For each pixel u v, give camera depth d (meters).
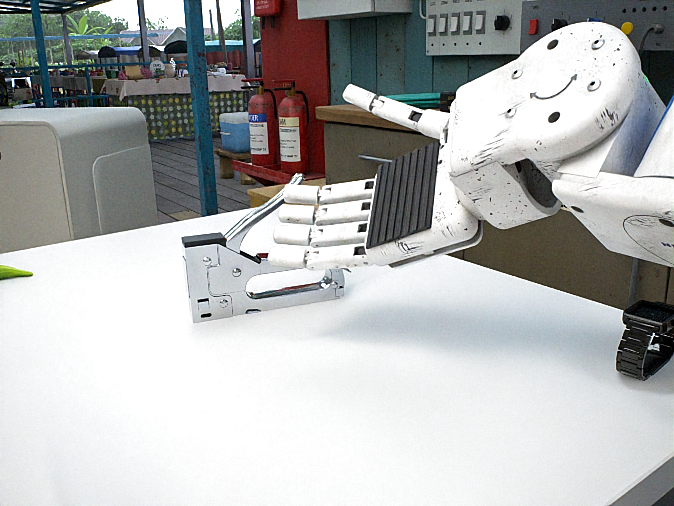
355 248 0.483
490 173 0.375
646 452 0.390
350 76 2.327
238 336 0.570
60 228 1.549
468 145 0.369
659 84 1.400
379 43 2.159
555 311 0.606
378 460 0.391
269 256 0.500
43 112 1.720
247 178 5.200
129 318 0.615
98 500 0.360
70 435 0.424
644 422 0.422
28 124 1.487
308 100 2.564
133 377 0.501
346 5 1.997
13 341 0.569
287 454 0.399
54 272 0.754
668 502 0.429
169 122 7.836
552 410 0.440
